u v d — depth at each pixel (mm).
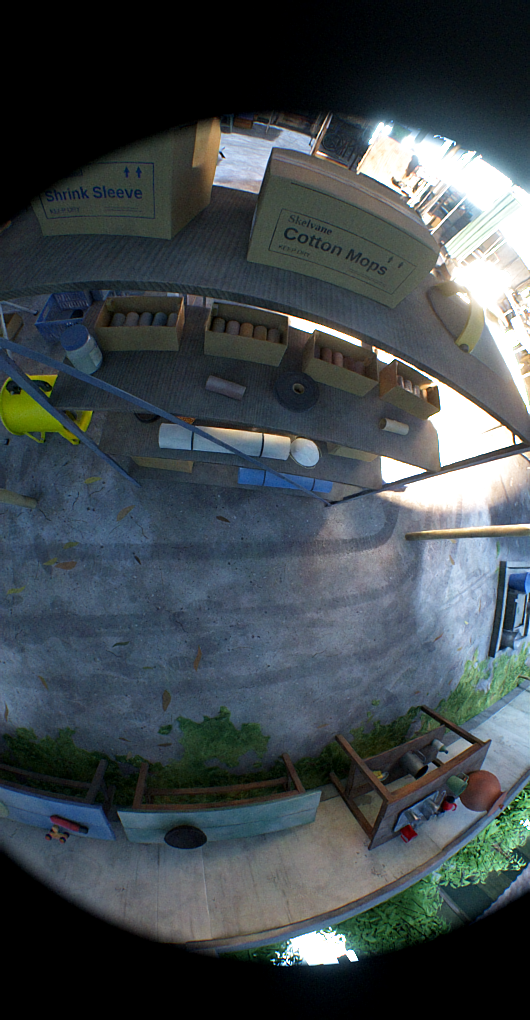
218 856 857
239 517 1454
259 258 208
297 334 602
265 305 229
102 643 1165
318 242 185
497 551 2380
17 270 109
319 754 1594
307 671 1572
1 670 891
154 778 1183
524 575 2230
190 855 821
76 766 992
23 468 1010
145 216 136
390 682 1811
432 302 321
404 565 1856
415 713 1928
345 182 129
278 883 703
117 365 448
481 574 2248
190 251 188
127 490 1244
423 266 198
